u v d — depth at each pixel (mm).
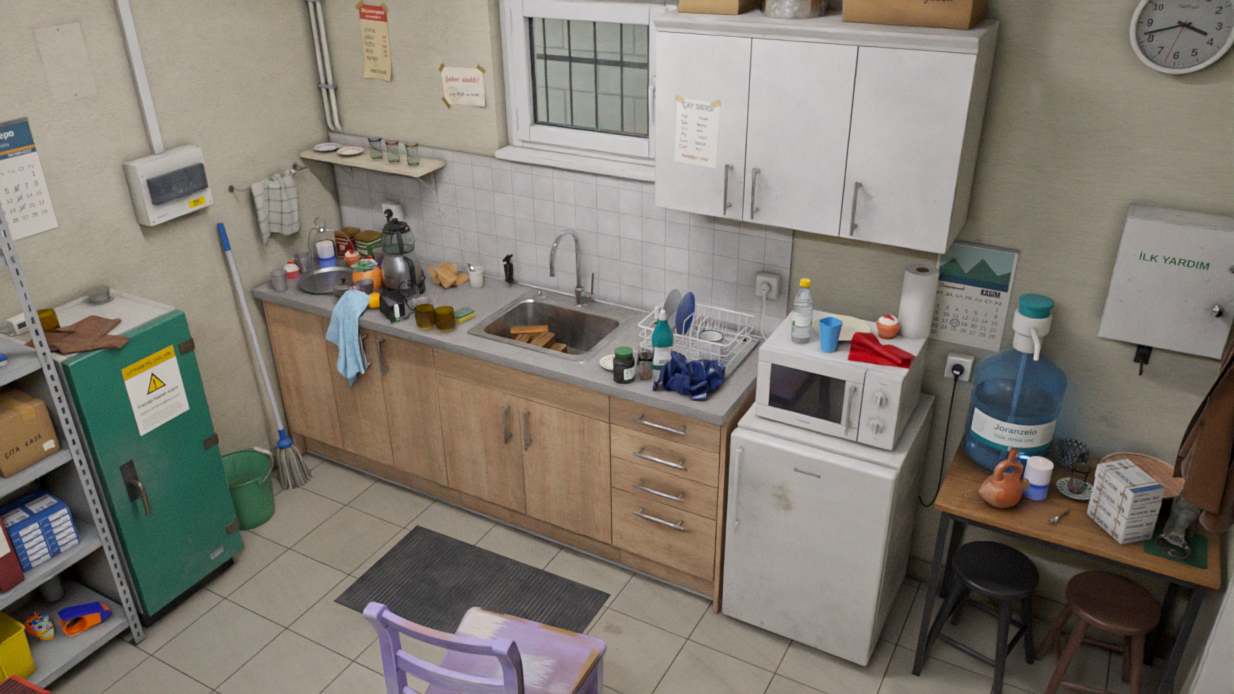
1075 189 2805
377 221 4332
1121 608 2902
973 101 2613
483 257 4095
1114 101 2659
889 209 2794
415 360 3779
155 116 3477
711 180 3049
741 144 2945
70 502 3352
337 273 4186
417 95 3918
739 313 3488
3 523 3044
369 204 4312
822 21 2745
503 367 3544
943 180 2680
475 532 3979
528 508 3808
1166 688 2789
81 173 3305
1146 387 2938
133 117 3430
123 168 3439
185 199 3605
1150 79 2594
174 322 3245
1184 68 2507
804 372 3002
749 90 2867
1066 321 2977
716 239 3476
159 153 3524
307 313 4002
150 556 3370
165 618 3566
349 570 3784
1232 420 2403
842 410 2990
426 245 4238
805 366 2982
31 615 3297
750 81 2845
